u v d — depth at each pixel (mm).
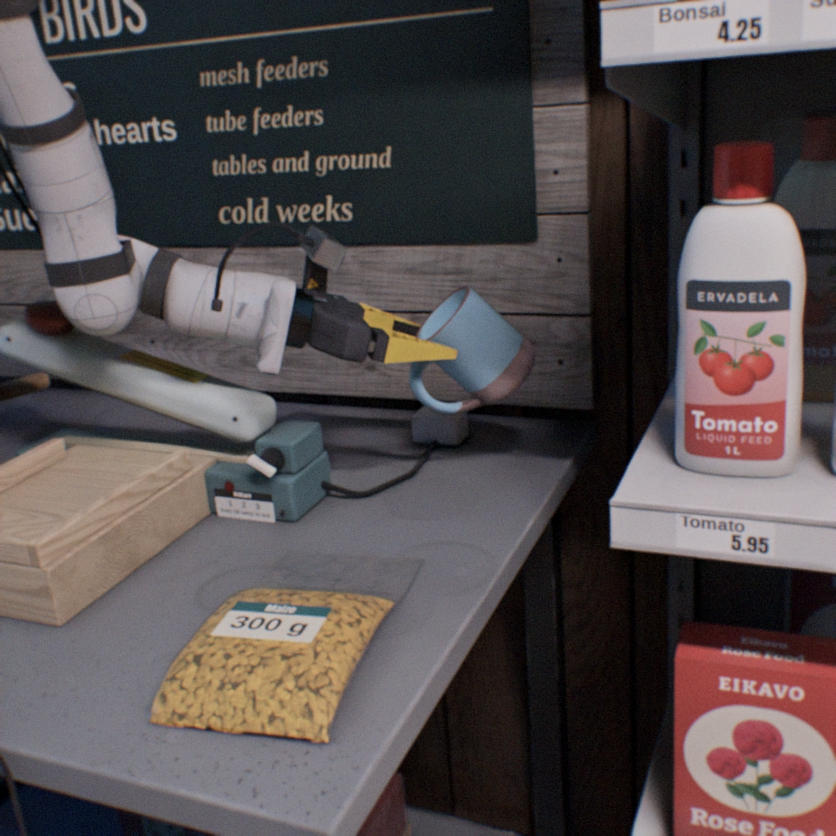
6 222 1449
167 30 1240
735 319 718
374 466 1131
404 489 1062
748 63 984
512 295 1181
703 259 717
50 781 686
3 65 749
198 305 915
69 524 858
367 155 1188
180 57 1246
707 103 1011
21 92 766
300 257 1281
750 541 704
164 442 1121
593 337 1171
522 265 1164
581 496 1258
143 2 1241
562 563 1301
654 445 834
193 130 1273
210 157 1276
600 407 1208
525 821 1468
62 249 856
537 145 1111
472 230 1166
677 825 878
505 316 1195
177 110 1272
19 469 1021
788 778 821
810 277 872
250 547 960
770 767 824
